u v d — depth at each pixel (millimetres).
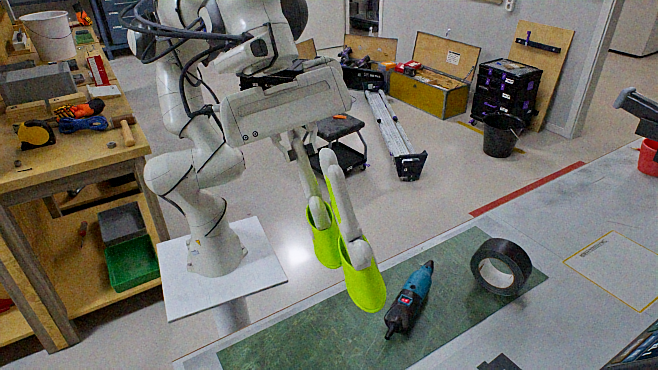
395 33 4921
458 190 2840
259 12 570
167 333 1925
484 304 903
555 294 923
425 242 1080
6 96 1885
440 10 4213
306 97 617
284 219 2622
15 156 1578
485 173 3012
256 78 3661
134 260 2109
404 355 805
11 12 3444
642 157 1309
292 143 633
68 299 1905
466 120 3770
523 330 847
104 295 1921
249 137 601
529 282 953
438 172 3040
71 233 2308
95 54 2585
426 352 809
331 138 2739
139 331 1938
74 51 2729
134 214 2437
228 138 593
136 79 4979
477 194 2794
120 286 1912
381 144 3426
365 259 522
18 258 1573
